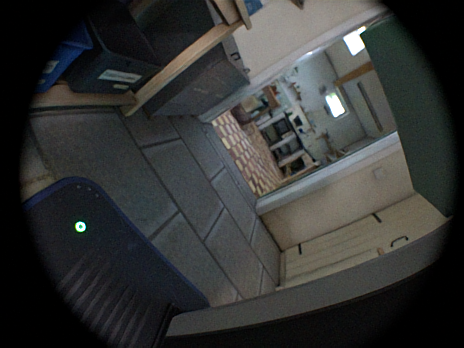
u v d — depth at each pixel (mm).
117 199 734
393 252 268
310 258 1734
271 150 5418
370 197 1777
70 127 676
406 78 217
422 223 1312
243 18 705
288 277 1669
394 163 1648
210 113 1847
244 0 649
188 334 337
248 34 1599
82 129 723
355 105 4963
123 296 350
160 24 940
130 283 379
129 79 760
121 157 848
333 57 4591
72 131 678
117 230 414
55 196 326
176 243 897
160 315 397
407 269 228
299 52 1550
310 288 295
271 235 2111
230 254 1250
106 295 324
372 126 4593
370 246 1456
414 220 1390
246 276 1284
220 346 286
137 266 413
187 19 910
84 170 661
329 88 5176
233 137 2694
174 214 985
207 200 1320
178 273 505
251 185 2361
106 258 362
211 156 1729
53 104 535
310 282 316
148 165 982
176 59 842
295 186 2018
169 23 931
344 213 1873
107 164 765
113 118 907
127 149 903
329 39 1485
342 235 1763
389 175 1685
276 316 285
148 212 842
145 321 361
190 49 818
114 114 924
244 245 1475
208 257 1047
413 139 273
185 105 1292
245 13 677
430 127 217
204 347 297
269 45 1594
